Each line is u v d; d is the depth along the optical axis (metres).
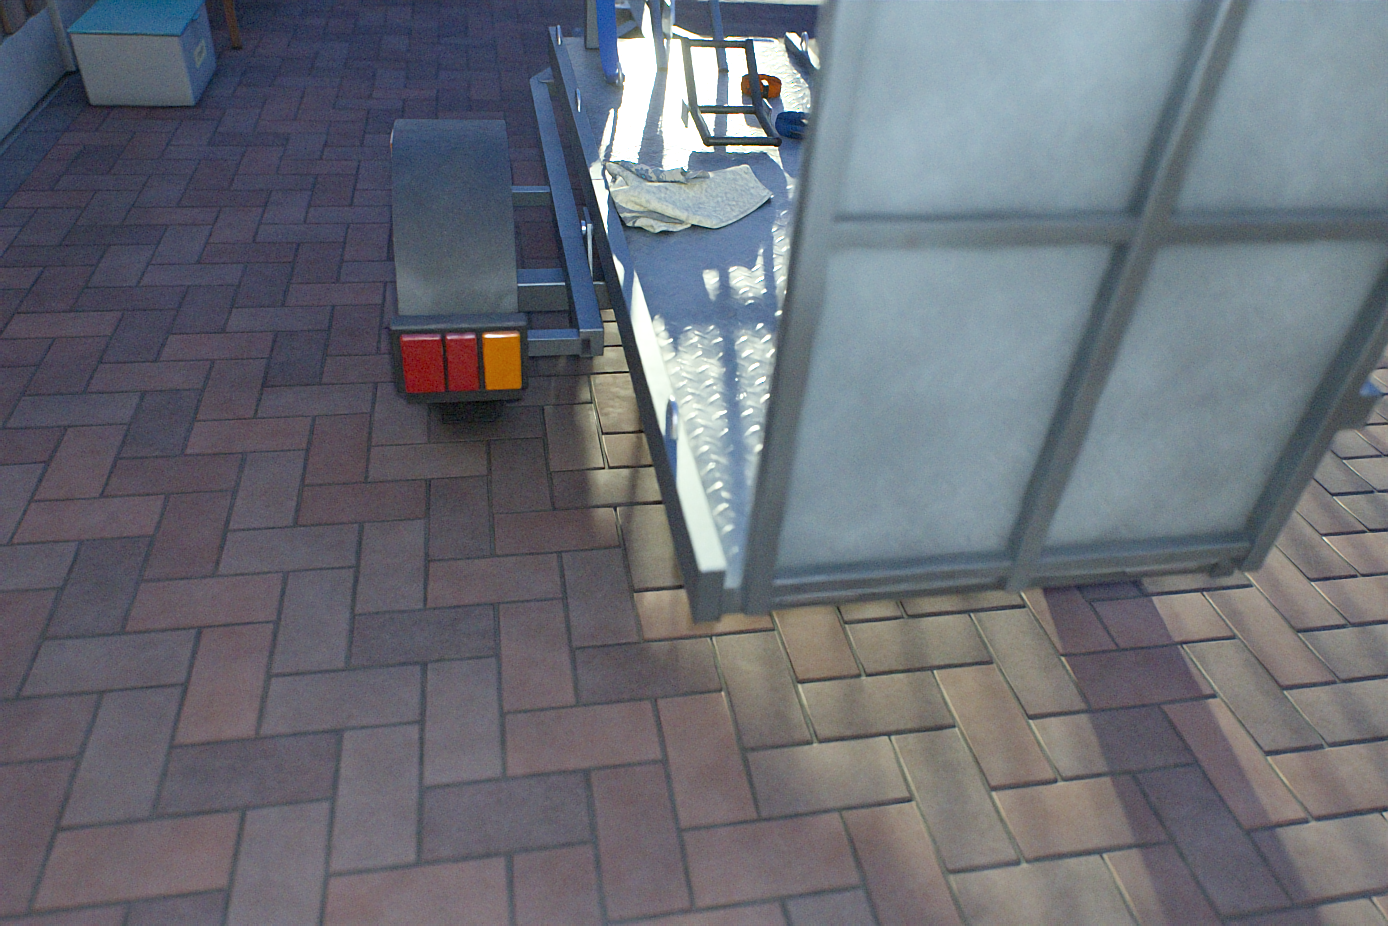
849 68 0.672
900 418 0.901
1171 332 0.899
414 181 1.542
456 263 1.527
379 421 1.883
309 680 1.397
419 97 3.302
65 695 1.349
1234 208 0.830
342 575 1.561
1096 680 1.506
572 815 1.261
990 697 1.465
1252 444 1.009
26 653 1.396
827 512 0.955
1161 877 1.256
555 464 1.821
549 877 1.194
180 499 1.669
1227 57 0.719
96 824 1.206
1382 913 1.242
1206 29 0.711
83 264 2.265
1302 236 0.836
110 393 1.892
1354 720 1.484
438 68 3.562
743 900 1.192
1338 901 1.251
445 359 1.511
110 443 1.771
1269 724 1.465
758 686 1.449
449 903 1.160
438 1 4.264
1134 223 0.796
